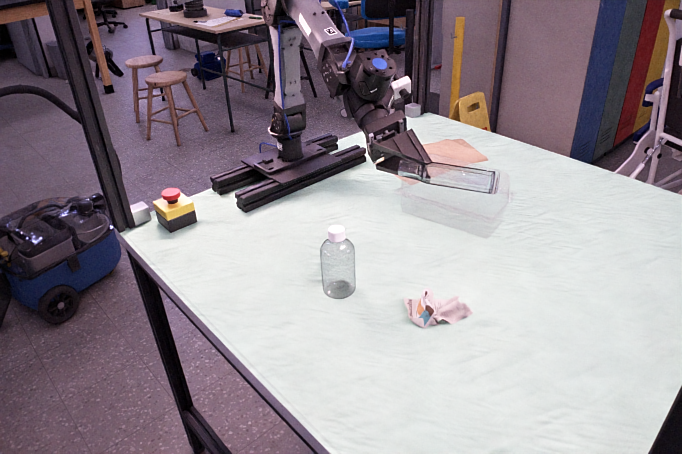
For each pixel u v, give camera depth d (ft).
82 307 7.293
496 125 10.267
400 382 2.528
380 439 2.261
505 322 2.854
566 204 3.905
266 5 3.552
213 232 3.745
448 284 3.153
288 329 2.871
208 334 2.959
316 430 2.312
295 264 3.382
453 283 3.160
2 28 21.887
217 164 11.167
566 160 4.546
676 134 7.125
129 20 26.668
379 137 2.895
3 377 6.202
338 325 2.885
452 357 2.653
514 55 9.357
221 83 16.238
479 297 3.041
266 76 15.717
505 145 4.856
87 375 6.209
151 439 5.427
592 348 2.661
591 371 2.532
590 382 2.475
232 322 2.934
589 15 8.102
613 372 2.520
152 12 13.751
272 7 3.473
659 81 7.192
